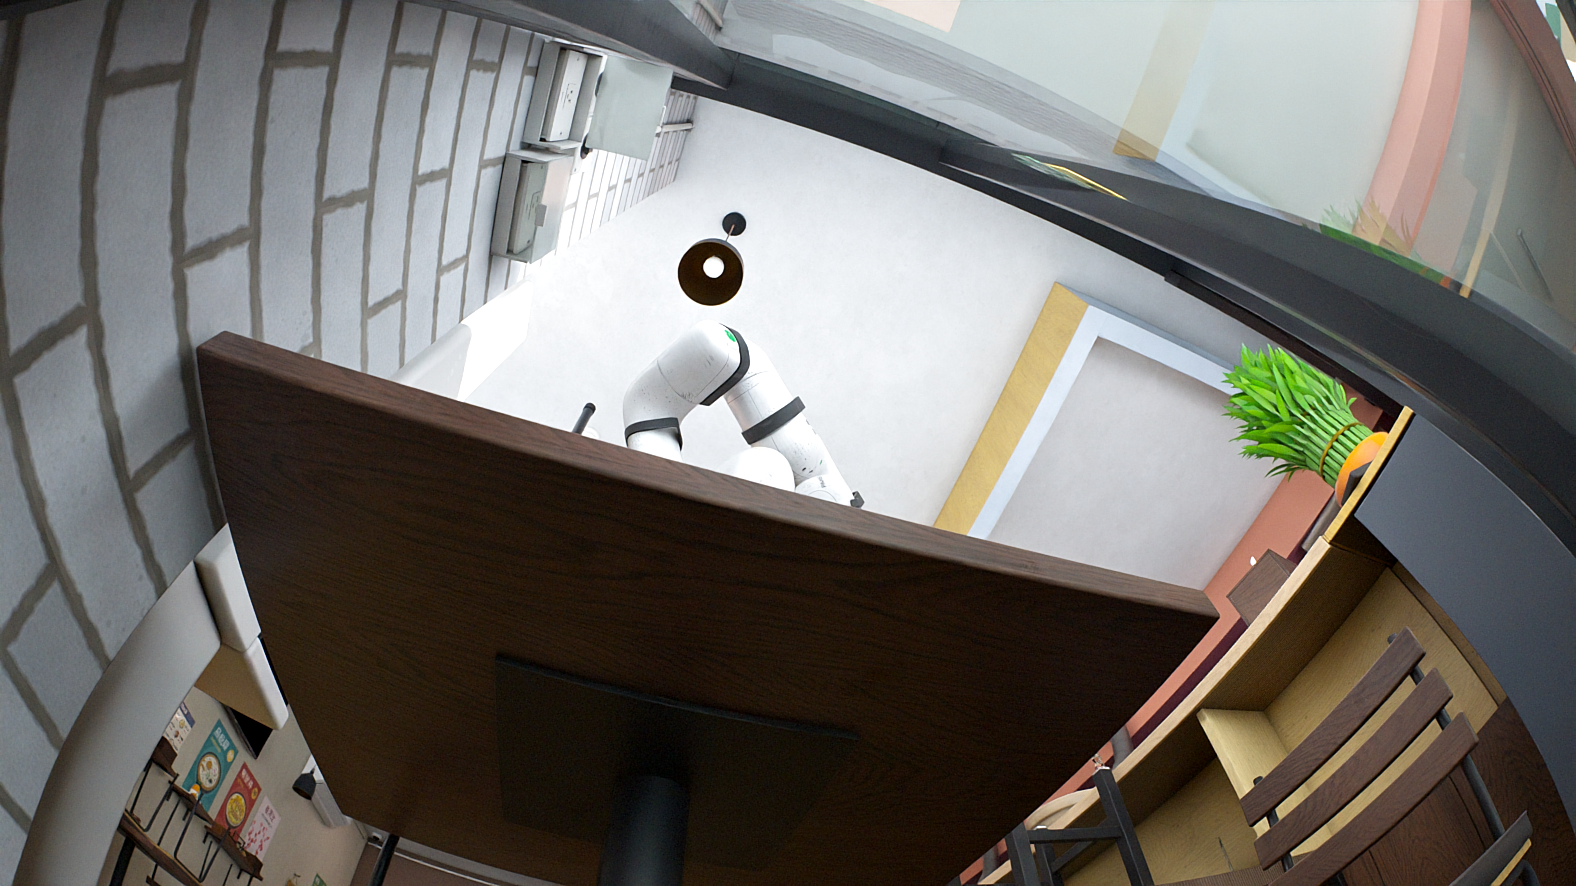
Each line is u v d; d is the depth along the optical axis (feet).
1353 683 2.942
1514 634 1.472
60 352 0.490
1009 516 9.508
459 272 2.134
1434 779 1.257
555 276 7.449
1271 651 3.232
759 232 7.288
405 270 1.715
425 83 1.423
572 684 1.241
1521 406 0.659
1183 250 1.856
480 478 0.999
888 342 8.038
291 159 1.003
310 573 1.113
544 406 8.354
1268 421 4.019
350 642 1.221
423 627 1.186
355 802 1.671
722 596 1.139
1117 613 1.207
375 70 1.171
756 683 1.268
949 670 1.267
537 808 1.542
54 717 0.439
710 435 8.655
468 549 1.077
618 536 1.064
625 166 4.282
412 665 1.253
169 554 0.873
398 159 1.450
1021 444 7.598
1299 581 2.946
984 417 8.621
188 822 5.030
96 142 0.437
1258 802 2.133
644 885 1.169
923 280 7.630
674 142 5.999
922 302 7.774
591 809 1.531
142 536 0.779
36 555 0.454
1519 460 0.653
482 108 1.834
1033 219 7.239
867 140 5.088
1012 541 9.766
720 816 1.540
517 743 1.366
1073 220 5.443
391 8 1.108
